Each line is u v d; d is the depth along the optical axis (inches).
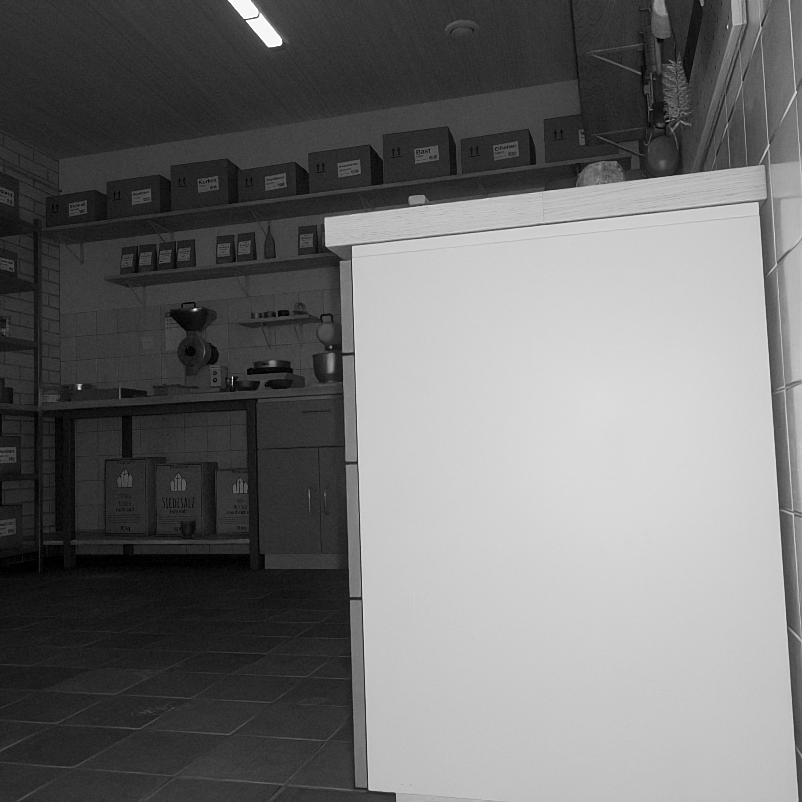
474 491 42.67
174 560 175.74
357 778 43.59
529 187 168.56
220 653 88.69
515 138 159.77
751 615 38.73
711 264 40.11
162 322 191.55
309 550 151.95
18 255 186.51
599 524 40.86
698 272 40.25
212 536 165.19
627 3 95.33
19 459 162.61
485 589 42.23
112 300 195.61
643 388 40.65
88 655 90.00
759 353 39.28
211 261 188.93
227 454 185.02
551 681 41.06
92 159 199.43
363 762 43.55
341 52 153.64
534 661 41.34
